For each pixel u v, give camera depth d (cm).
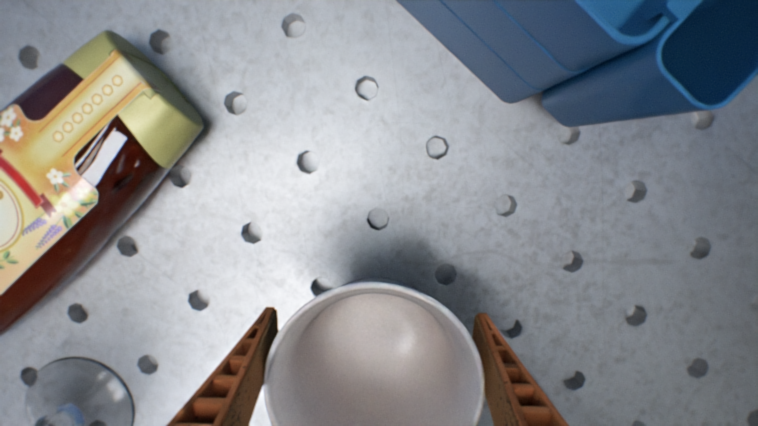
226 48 22.4
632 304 24.1
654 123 22.7
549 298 24.1
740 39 12.9
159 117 19.4
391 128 22.9
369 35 22.2
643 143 22.8
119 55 18.7
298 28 23.4
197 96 22.8
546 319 24.3
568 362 24.6
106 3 22.2
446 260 23.8
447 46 21.8
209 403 12.8
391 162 23.1
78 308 25.4
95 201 19.9
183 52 22.5
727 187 23.1
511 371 14.9
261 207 23.5
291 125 22.9
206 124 23.0
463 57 21.4
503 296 24.1
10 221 19.4
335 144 23.0
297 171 23.3
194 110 21.9
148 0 22.1
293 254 23.9
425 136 22.9
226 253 23.9
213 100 22.8
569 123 19.0
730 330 24.2
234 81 22.6
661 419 25.0
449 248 23.8
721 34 14.2
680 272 23.8
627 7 14.3
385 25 22.2
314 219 23.6
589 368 24.6
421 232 23.6
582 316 24.2
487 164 23.1
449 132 22.9
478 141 22.9
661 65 11.1
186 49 22.4
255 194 23.5
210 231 23.8
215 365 24.9
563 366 24.6
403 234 23.7
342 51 22.4
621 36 11.3
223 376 13.9
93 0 22.2
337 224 23.6
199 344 24.7
